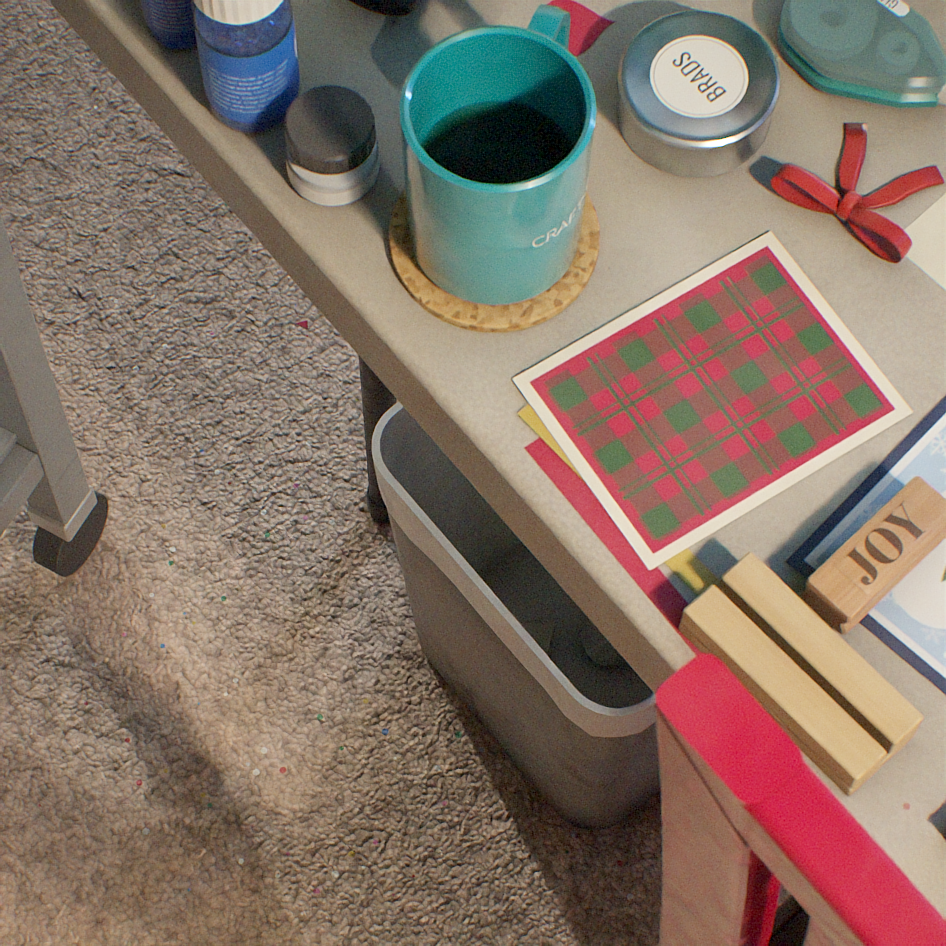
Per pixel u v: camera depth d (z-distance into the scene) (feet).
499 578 5.875
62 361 6.152
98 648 5.837
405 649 5.825
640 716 4.691
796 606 3.139
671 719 2.112
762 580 3.154
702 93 3.436
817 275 3.419
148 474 6.021
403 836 5.638
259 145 3.518
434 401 3.372
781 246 3.433
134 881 5.604
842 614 3.126
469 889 5.585
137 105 6.459
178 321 6.194
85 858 5.627
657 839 5.626
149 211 6.327
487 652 5.124
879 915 2.037
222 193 3.640
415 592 5.383
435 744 5.727
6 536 5.959
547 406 3.336
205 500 5.991
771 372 3.354
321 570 5.911
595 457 3.305
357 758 5.716
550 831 5.638
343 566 5.914
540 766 5.436
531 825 5.644
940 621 3.204
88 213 6.327
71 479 5.529
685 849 2.530
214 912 5.571
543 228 3.211
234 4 3.237
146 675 5.807
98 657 5.828
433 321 3.398
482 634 5.049
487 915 5.560
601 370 3.357
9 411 5.153
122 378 6.130
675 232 3.450
